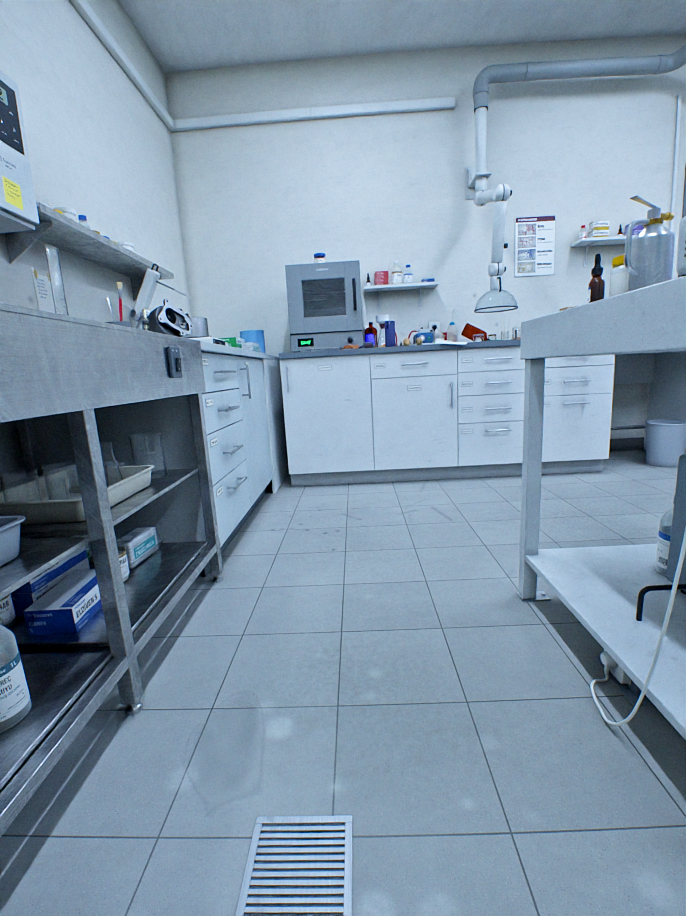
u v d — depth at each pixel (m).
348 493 2.796
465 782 0.809
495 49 3.046
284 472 3.288
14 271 1.644
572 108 3.107
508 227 3.284
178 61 3.034
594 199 3.225
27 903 0.643
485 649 1.190
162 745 0.931
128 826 0.758
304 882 0.657
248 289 3.431
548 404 2.824
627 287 0.901
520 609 1.373
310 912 0.618
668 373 3.245
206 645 1.281
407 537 2.015
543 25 2.875
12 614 1.109
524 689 1.034
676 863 0.648
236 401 2.086
